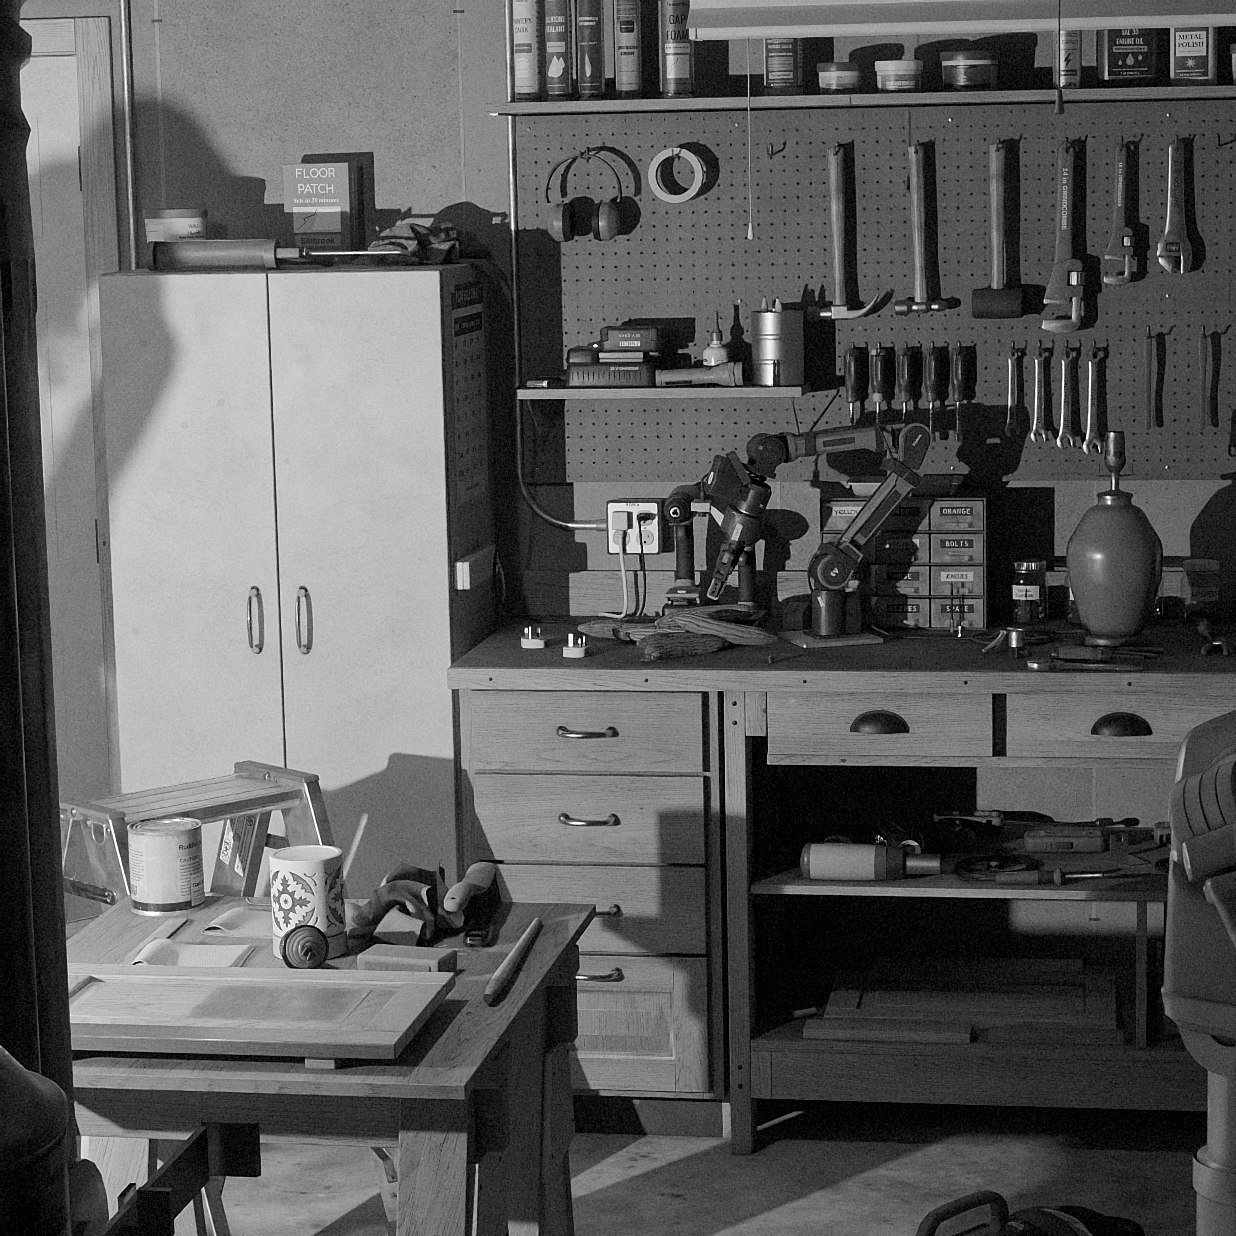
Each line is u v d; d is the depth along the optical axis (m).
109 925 4.405
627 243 5.932
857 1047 5.496
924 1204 5.280
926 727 5.379
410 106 5.989
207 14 6.029
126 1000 3.868
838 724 5.404
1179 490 5.852
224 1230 4.834
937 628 5.785
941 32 5.393
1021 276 5.816
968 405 5.869
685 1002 5.529
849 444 5.621
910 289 5.855
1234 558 5.854
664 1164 5.521
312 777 5.180
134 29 6.058
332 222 5.950
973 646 5.583
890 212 5.840
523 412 6.016
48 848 0.880
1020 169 5.787
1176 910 2.888
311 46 6.004
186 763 5.820
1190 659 5.390
